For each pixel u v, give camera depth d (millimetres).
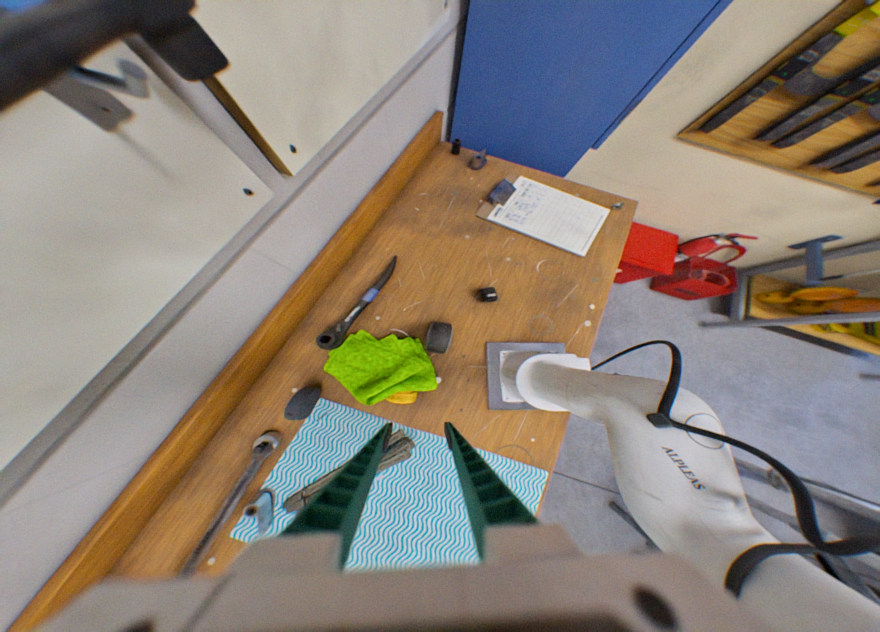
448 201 558
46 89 112
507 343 457
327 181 341
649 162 1035
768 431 1349
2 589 227
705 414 170
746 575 128
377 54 282
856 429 1392
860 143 749
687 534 152
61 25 90
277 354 427
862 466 1330
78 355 174
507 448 410
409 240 519
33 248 133
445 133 667
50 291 146
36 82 91
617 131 957
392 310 468
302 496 358
